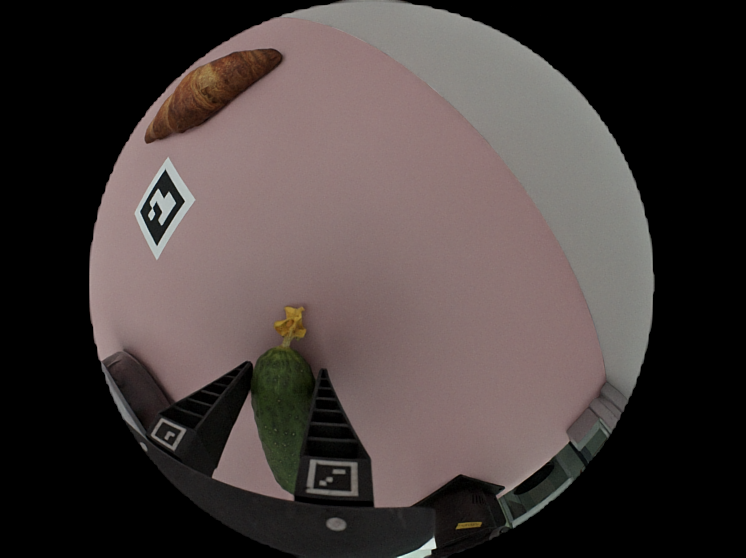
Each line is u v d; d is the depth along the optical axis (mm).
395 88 160
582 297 184
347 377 190
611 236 106
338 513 56
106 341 188
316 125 164
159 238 172
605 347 180
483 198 172
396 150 167
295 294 181
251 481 211
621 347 144
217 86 127
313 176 169
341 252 177
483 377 191
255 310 182
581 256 155
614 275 122
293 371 155
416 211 174
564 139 94
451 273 180
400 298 182
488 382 192
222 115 159
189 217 171
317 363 188
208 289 180
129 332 185
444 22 75
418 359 188
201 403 108
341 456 104
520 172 160
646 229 58
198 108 132
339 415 124
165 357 188
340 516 55
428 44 110
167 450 64
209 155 164
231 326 184
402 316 183
